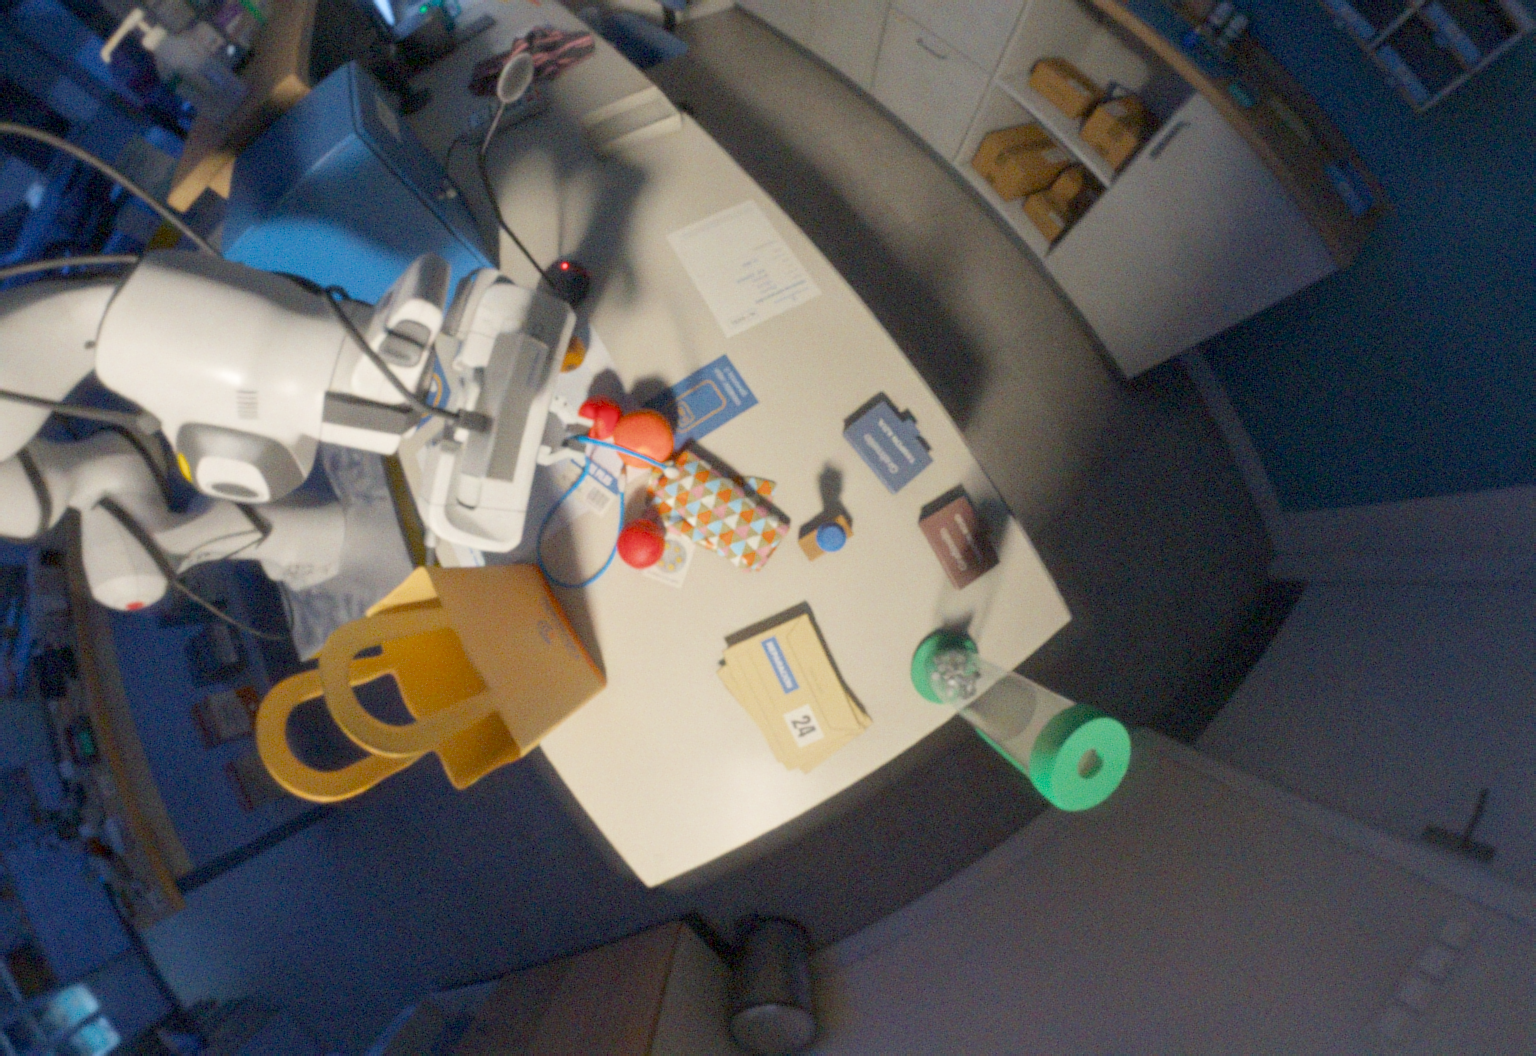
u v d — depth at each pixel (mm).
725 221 553
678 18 1525
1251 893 479
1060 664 1212
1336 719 632
